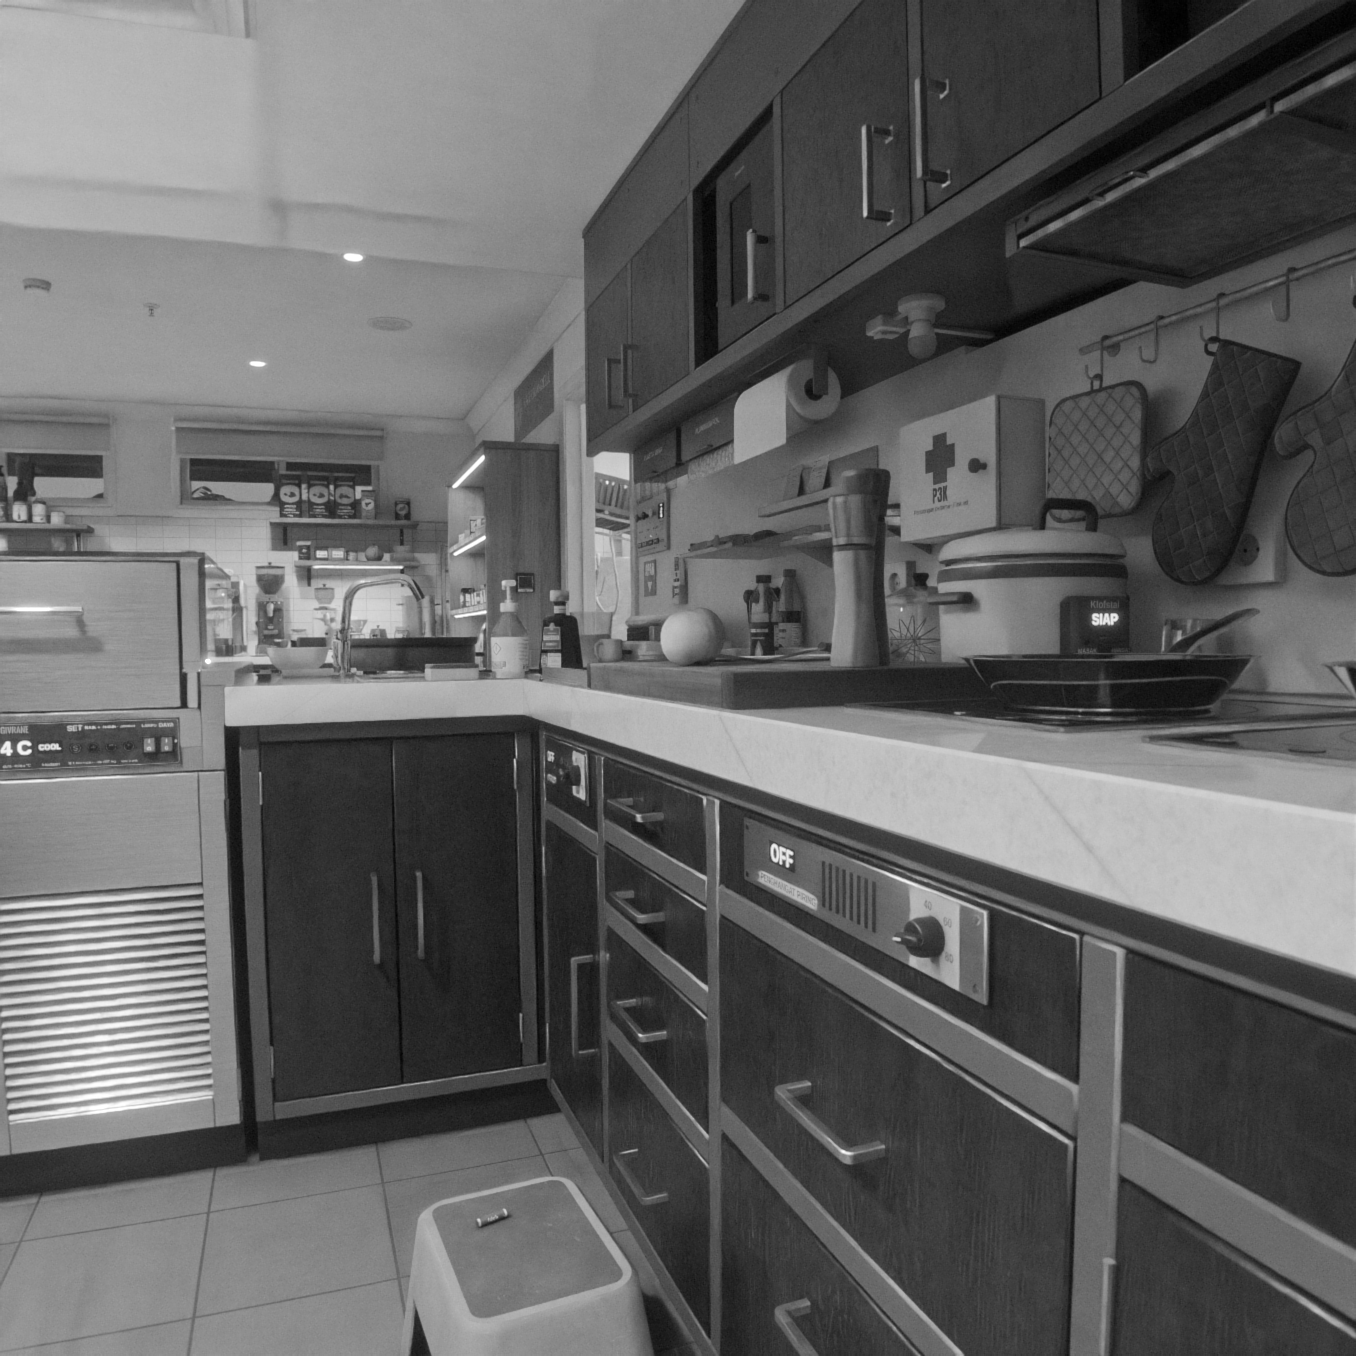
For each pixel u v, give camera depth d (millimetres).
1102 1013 585
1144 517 1411
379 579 2128
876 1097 824
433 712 1896
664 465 2535
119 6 1634
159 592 1766
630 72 1959
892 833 795
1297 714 857
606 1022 1579
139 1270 1534
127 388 5537
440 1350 1158
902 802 727
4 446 5659
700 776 1177
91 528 5778
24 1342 1355
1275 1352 472
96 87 1939
